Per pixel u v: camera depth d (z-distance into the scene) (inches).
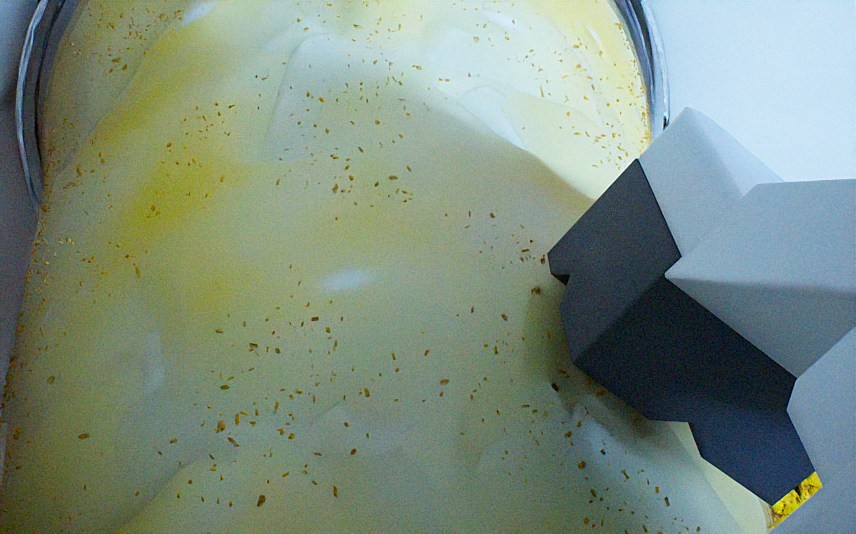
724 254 2.47
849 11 6.93
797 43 7.03
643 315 2.71
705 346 2.75
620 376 2.78
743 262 2.38
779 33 6.99
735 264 2.41
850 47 7.05
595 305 2.84
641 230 2.88
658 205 2.91
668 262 2.67
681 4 6.87
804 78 7.16
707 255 2.54
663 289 2.68
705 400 2.81
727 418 2.84
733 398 2.81
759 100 7.23
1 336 8.02
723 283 2.40
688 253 2.62
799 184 2.40
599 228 3.08
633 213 2.97
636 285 2.73
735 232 2.50
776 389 2.81
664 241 2.75
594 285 2.90
